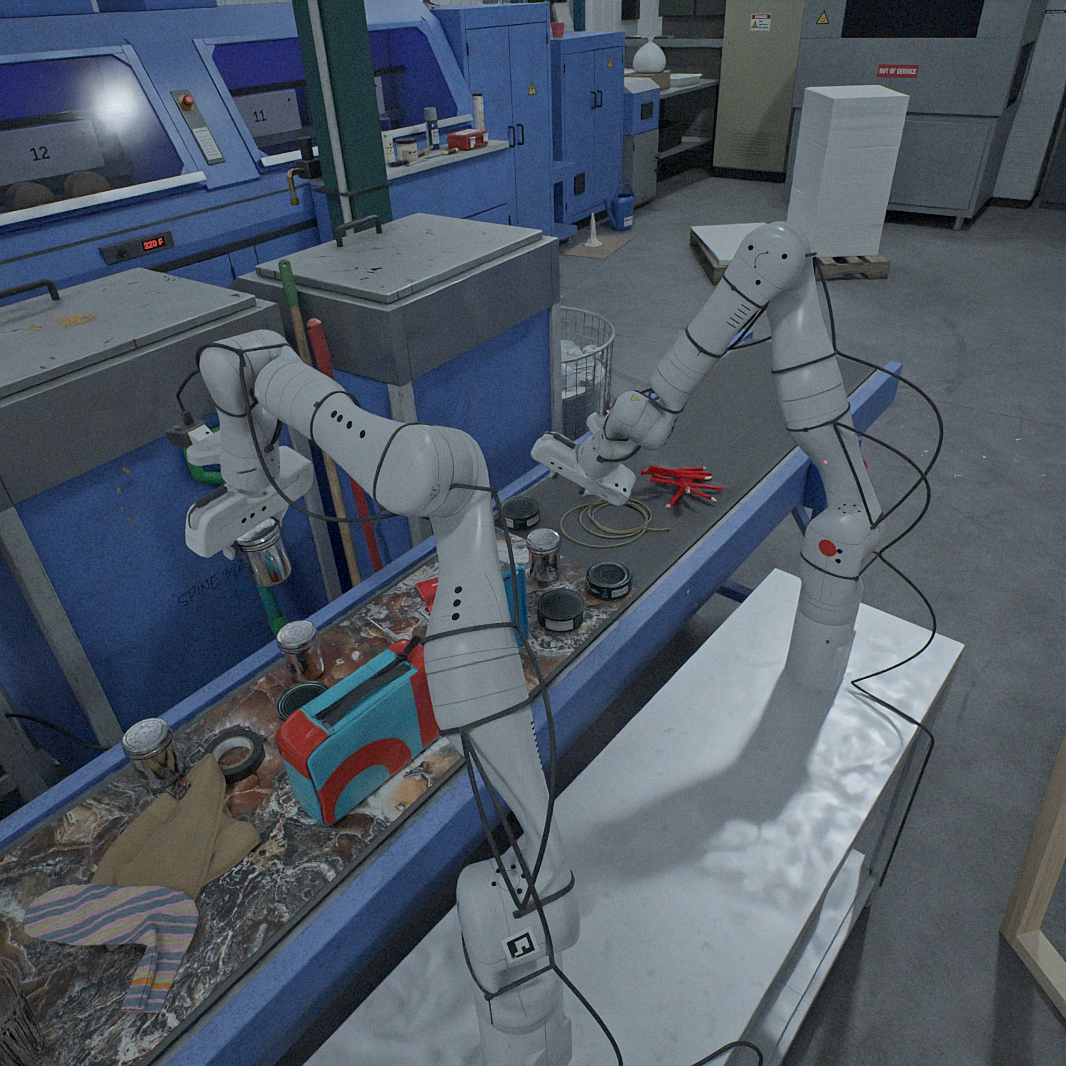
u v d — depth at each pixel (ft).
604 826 3.681
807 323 3.678
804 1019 5.071
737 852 3.547
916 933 5.848
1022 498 10.539
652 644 4.765
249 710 4.128
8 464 4.436
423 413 6.040
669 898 3.382
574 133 20.949
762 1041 4.853
